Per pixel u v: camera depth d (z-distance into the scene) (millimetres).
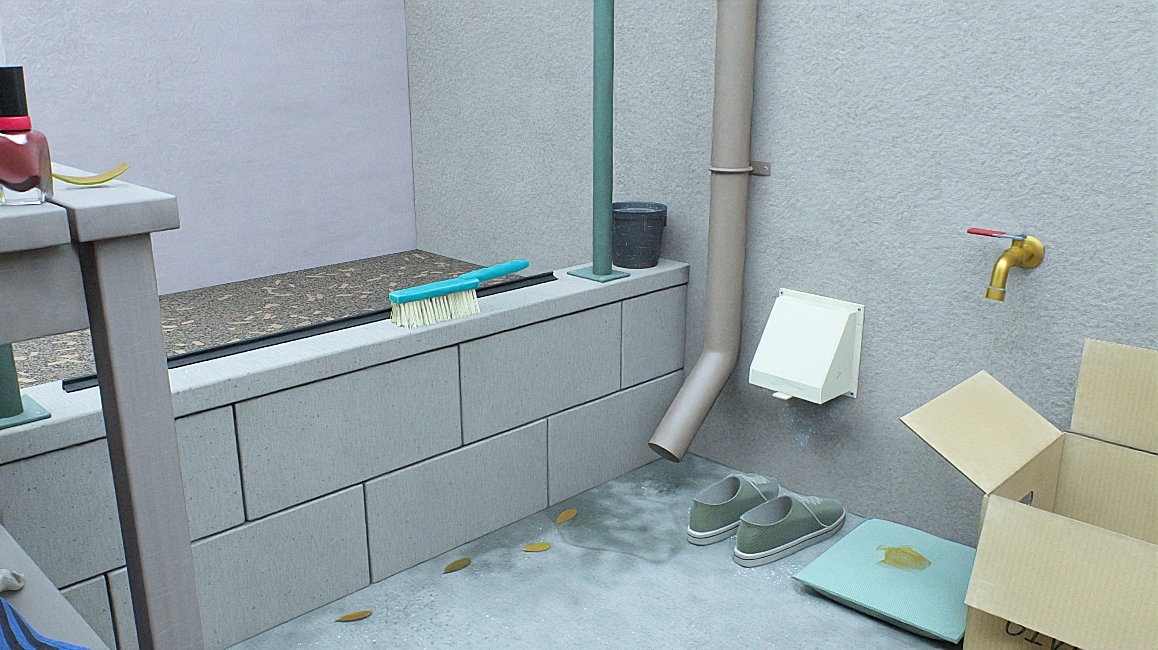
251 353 1476
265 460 1450
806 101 1770
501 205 2445
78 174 729
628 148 2102
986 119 1548
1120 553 1176
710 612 1564
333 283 2374
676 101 1983
